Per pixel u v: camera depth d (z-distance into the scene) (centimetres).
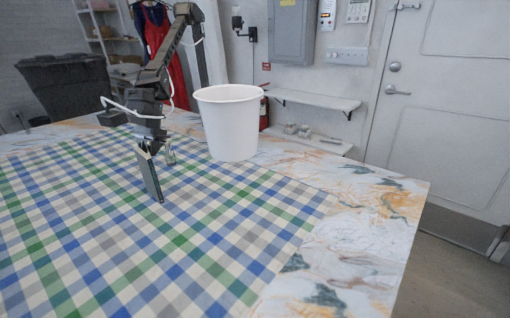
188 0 208.9
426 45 133.7
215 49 219.0
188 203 75.2
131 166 96.3
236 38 220.5
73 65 206.3
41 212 73.3
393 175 86.0
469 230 157.0
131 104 65.9
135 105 65.8
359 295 48.6
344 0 151.4
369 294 48.7
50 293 50.6
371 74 158.3
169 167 94.8
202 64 109.9
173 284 51.6
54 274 54.5
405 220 66.5
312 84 189.0
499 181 136.7
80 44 358.3
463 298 134.6
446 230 166.5
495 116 126.9
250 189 80.8
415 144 157.6
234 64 235.1
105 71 224.8
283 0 163.8
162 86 70.0
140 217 70.2
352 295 48.6
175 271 54.4
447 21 124.4
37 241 63.2
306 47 167.4
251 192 79.3
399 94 152.1
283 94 189.4
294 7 160.8
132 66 291.2
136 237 63.5
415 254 160.7
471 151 139.6
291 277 52.4
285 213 70.1
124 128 133.3
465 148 140.9
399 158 167.9
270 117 232.1
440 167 153.4
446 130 143.5
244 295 49.1
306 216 68.8
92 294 50.1
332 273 53.0
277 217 68.7
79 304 48.4
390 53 146.4
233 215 69.9
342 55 160.2
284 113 218.9
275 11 170.9
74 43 352.7
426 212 170.5
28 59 197.7
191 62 248.6
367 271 53.2
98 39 327.6
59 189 83.6
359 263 55.0
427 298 135.1
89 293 50.3
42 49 328.8
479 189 144.5
